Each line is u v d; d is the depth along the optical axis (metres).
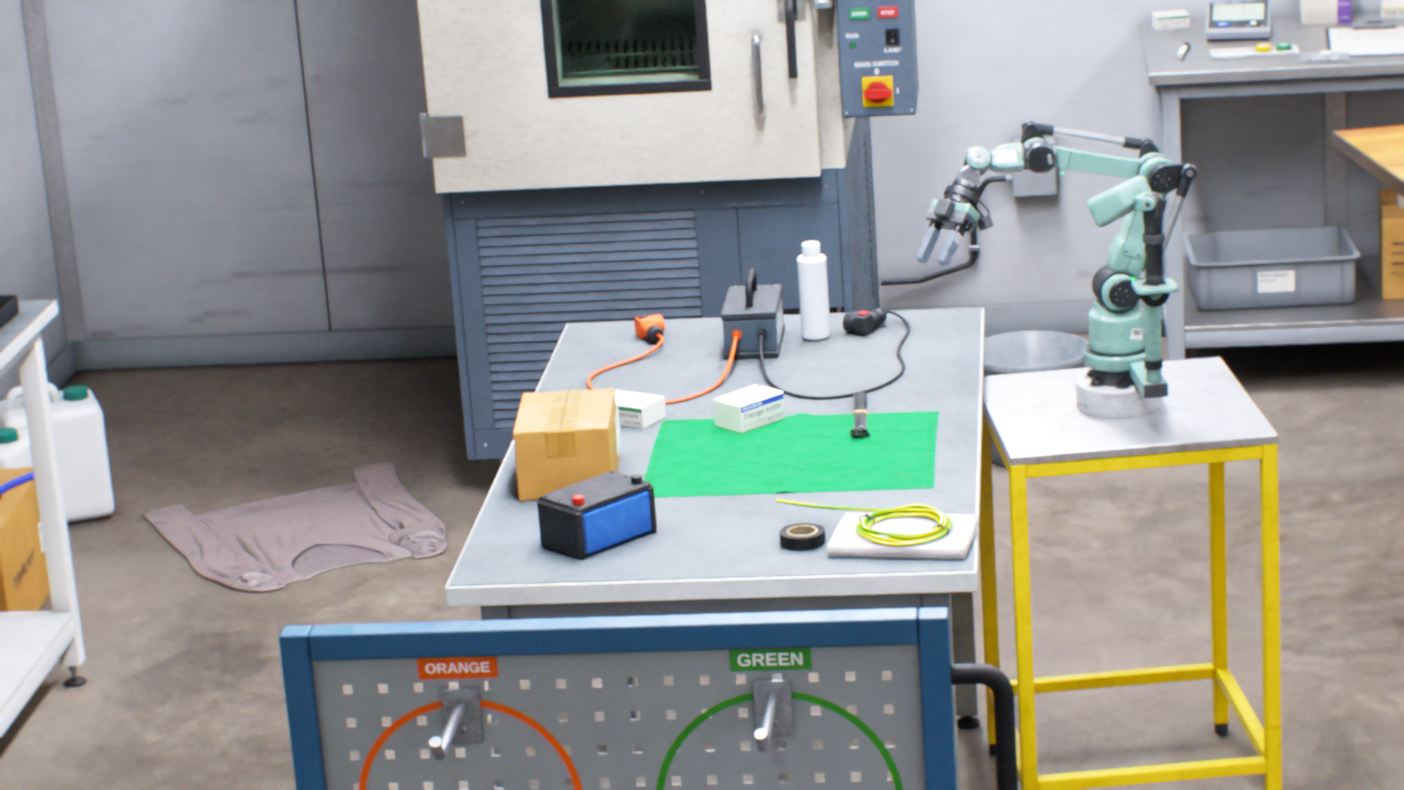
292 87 8.098
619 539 4.574
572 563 4.523
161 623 6.572
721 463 4.896
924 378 5.243
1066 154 5.151
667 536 4.603
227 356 8.334
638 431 5.078
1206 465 7.071
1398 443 7.125
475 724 3.338
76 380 8.297
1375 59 7.245
